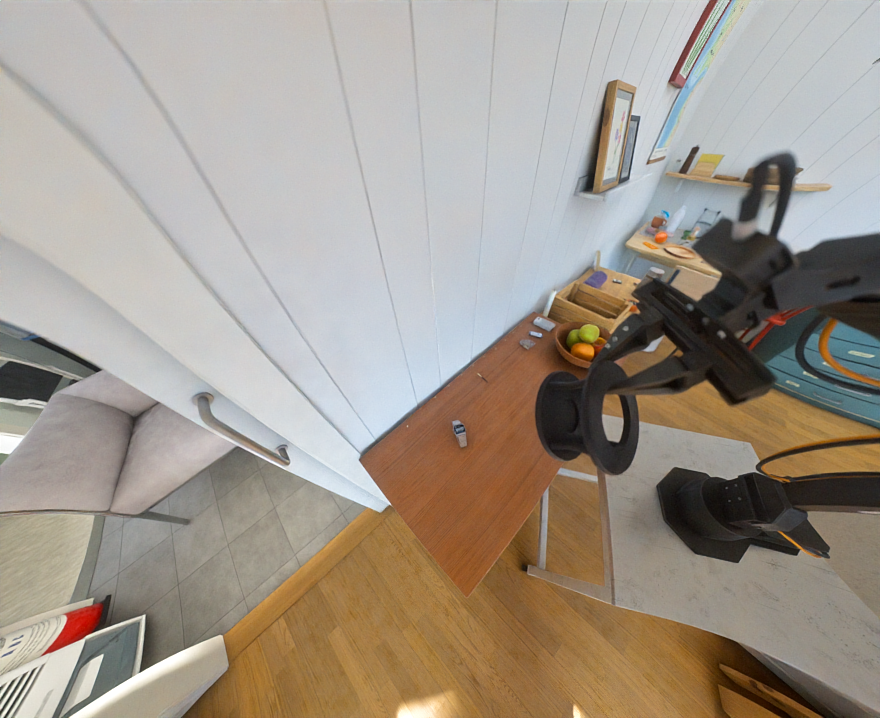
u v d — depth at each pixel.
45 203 0.117
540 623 0.817
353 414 0.488
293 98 0.174
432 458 0.562
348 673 0.743
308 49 0.161
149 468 0.881
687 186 1.511
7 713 0.588
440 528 0.461
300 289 0.277
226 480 1.277
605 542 0.472
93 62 0.112
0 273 0.139
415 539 1.056
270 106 0.167
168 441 0.943
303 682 0.724
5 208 0.112
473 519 0.468
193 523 1.114
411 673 0.741
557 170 0.528
